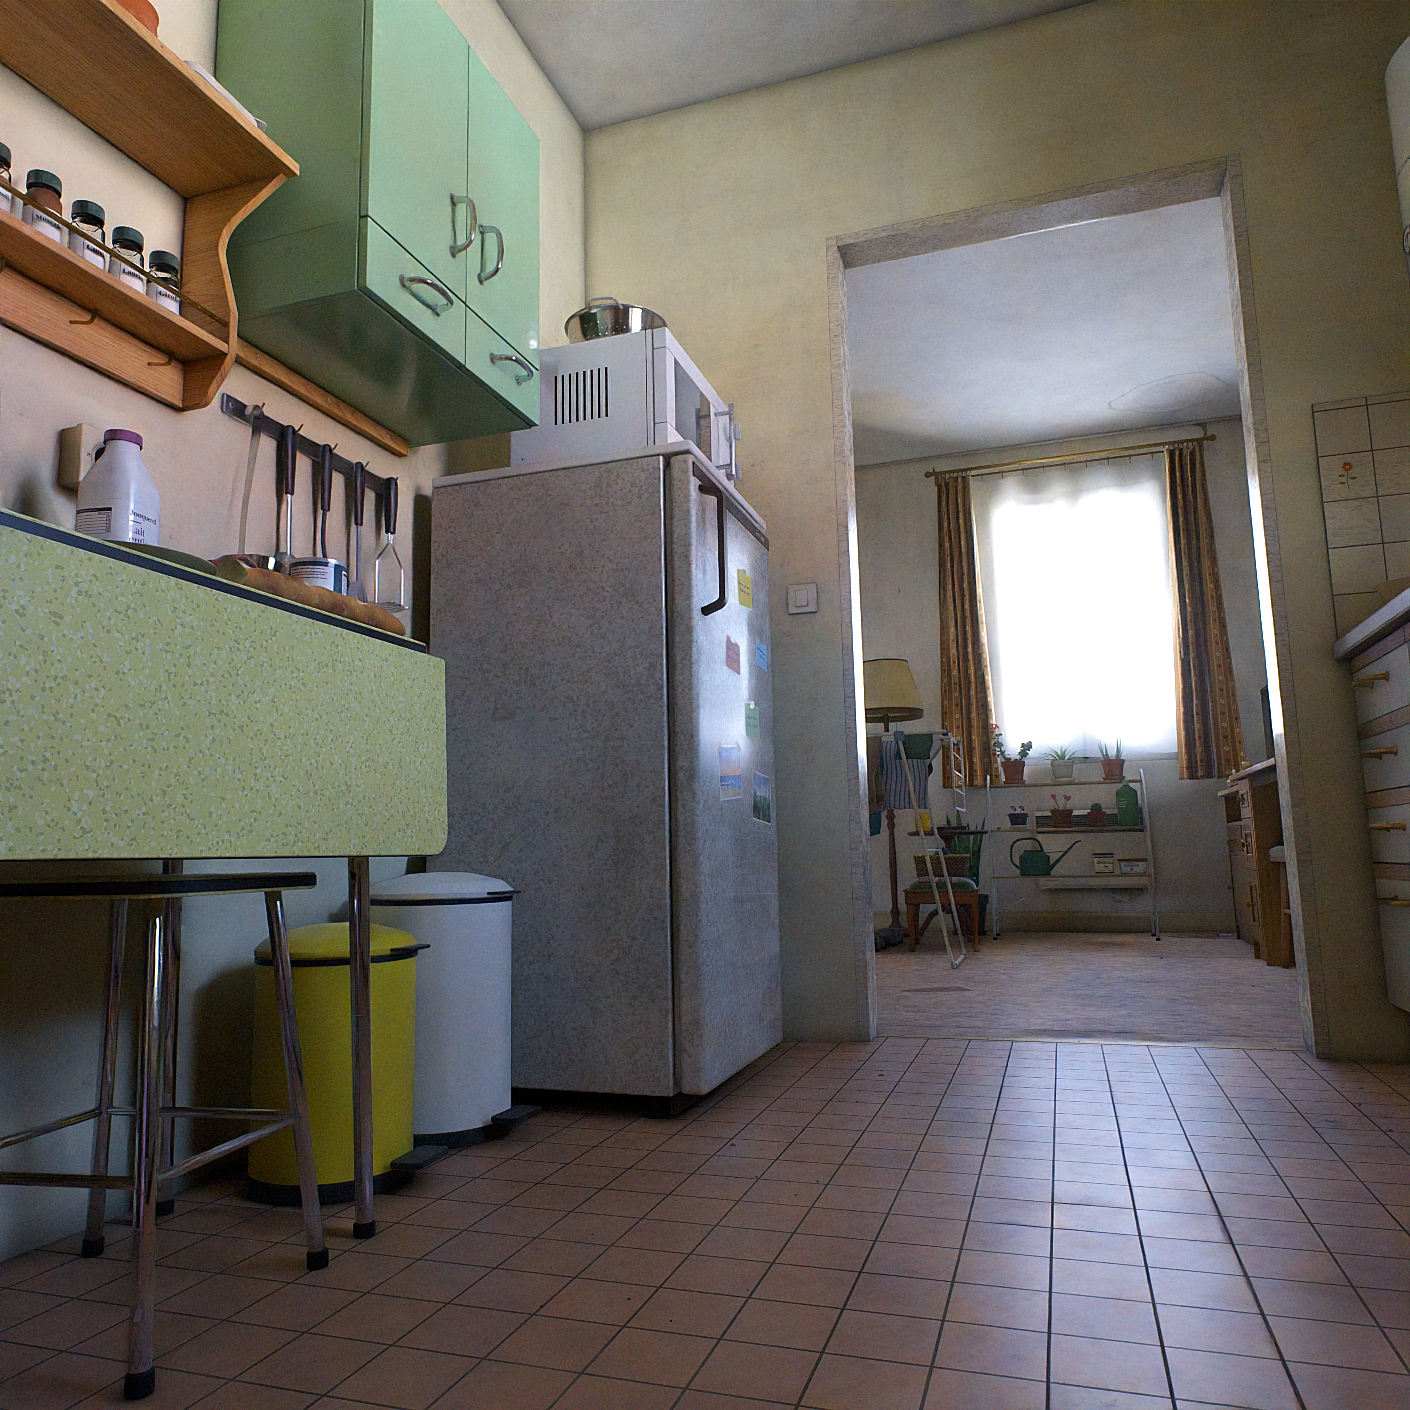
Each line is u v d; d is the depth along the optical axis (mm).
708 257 3012
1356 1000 2277
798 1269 1189
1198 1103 1914
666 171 3093
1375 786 2241
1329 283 2478
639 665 1970
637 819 1932
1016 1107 1912
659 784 1927
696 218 3041
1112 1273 1160
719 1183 1505
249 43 1709
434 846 1360
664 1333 1037
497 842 2018
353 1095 1335
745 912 2123
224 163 1565
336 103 1633
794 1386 929
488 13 2661
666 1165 1598
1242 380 2577
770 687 2430
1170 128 2642
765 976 2232
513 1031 1957
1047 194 2720
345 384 1888
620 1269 1199
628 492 2024
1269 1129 1730
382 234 1618
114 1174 1416
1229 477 5868
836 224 2899
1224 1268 1168
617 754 1961
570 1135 1782
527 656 2049
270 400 1805
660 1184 1506
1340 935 2302
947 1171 1540
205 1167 1563
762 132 3008
